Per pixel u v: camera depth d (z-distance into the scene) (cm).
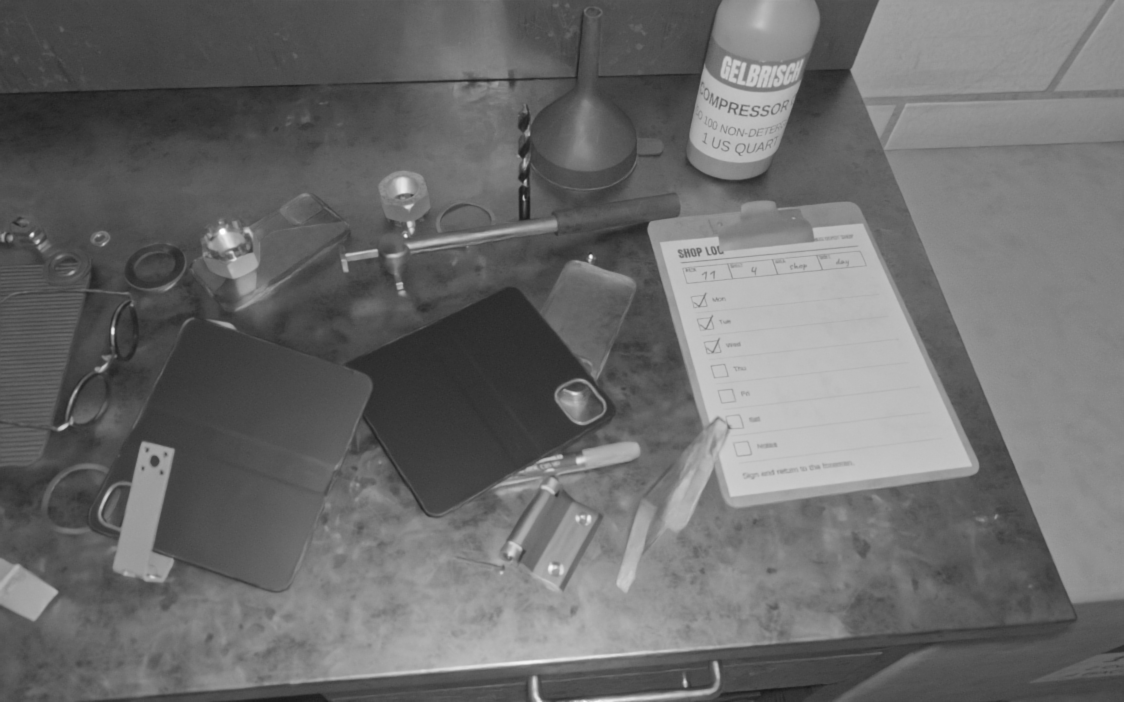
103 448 68.9
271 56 89.8
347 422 66.3
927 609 64.2
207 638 61.1
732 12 73.1
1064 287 99.9
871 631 63.1
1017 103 110.5
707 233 83.4
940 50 101.8
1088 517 84.1
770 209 83.6
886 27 98.3
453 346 71.7
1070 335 96.2
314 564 64.3
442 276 79.7
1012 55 103.5
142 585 63.0
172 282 77.8
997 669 114.5
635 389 73.8
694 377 74.3
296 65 91.0
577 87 82.0
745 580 64.9
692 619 63.1
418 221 83.3
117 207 82.8
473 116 91.6
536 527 64.5
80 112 89.7
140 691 59.0
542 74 94.9
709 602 63.9
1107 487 86.0
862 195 87.4
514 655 61.3
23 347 73.2
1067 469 86.9
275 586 62.0
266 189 84.8
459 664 60.8
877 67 103.2
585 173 84.7
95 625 61.3
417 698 79.5
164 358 73.7
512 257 81.2
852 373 75.0
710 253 81.9
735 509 68.0
